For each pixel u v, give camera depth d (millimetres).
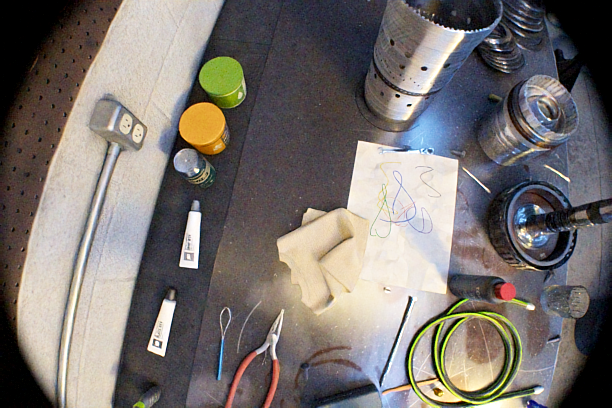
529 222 637
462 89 755
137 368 625
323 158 716
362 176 707
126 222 588
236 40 785
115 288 581
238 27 794
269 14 802
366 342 636
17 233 312
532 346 630
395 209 692
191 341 638
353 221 672
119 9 403
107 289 554
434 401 602
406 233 681
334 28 789
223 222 689
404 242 678
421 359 629
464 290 589
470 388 615
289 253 664
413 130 730
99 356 545
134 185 594
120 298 604
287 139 725
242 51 777
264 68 763
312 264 659
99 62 419
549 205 668
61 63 327
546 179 709
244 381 620
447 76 529
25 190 317
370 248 675
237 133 731
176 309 651
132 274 641
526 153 626
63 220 415
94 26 364
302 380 621
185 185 706
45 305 392
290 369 626
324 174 708
